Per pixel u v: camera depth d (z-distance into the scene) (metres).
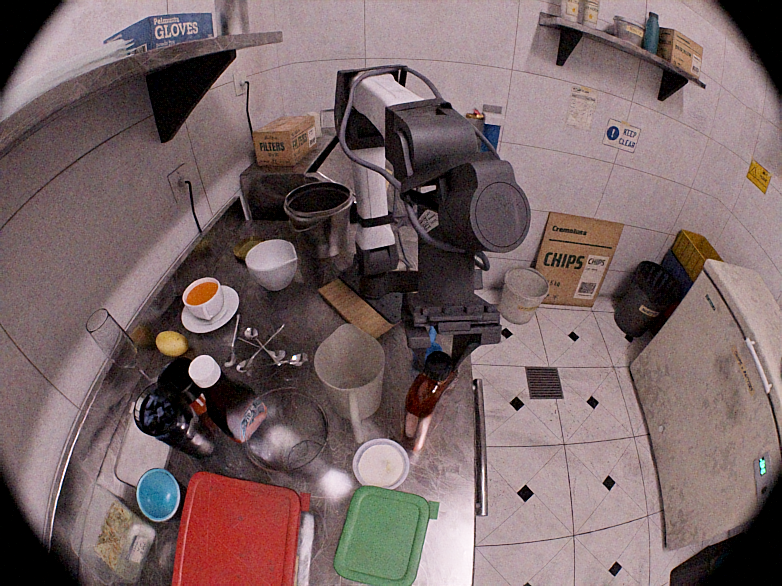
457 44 1.080
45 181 0.286
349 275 0.739
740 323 0.703
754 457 0.438
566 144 1.312
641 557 0.737
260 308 0.691
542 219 1.624
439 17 1.005
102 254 0.456
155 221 0.606
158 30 0.278
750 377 0.598
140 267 0.572
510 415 1.377
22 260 0.260
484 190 0.212
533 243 1.741
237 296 0.691
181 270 0.674
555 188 1.485
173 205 0.662
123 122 0.441
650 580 0.616
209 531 0.295
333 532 0.370
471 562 0.333
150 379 0.534
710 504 0.573
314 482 0.426
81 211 0.387
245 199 1.023
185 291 0.627
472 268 0.297
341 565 0.285
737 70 0.648
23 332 0.262
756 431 0.481
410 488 0.424
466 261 0.289
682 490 0.790
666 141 1.152
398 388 0.555
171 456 0.425
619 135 1.212
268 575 0.265
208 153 0.768
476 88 1.207
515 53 1.065
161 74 0.456
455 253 0.284
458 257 0.285
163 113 0.520
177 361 0.474
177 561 0.248
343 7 1.000
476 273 0.389
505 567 0.866
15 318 0.245
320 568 0.327
